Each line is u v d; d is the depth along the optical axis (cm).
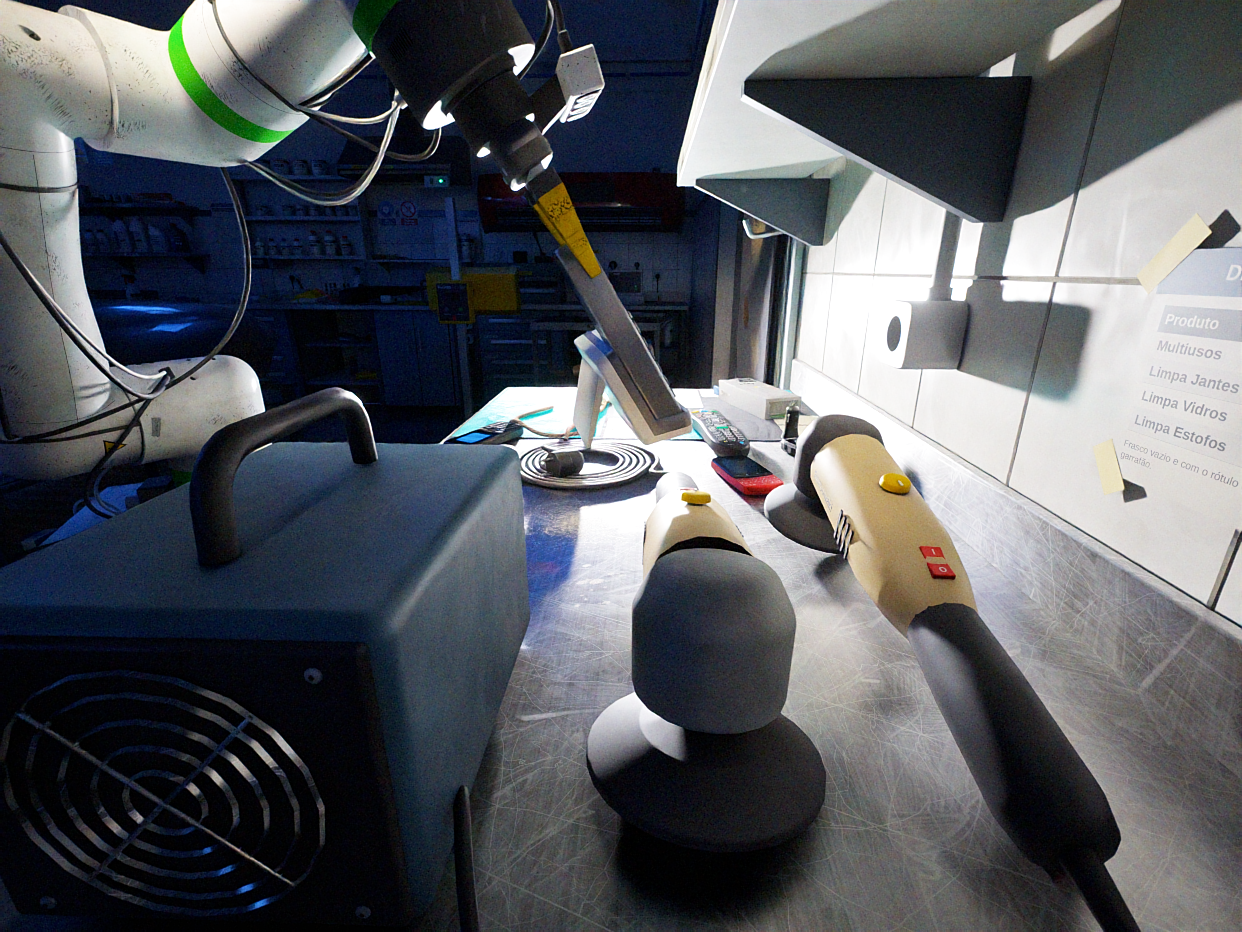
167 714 19.1
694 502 39.5
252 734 19.2
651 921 23.7
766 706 26.3
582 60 37.9
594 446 84.7
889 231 79.3
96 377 68.5
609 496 67.7
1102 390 41.8
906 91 50.2
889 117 50.9
